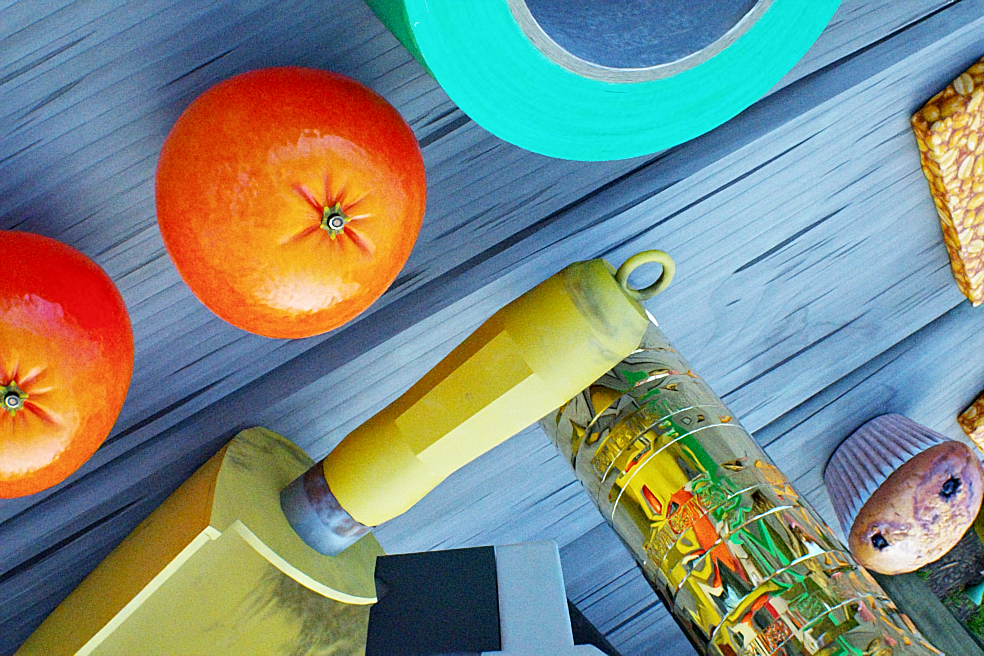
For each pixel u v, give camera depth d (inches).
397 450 11.95
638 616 20.51
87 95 10.03
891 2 13.69
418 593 3.26
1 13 9.17
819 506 21.01
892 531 18.32
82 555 13.58
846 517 19.15
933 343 19.23
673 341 15.91
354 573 12.81
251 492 12.14
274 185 9.22
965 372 20.47
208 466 12.40
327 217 9.47
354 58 10.99
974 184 15.85
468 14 8.95
